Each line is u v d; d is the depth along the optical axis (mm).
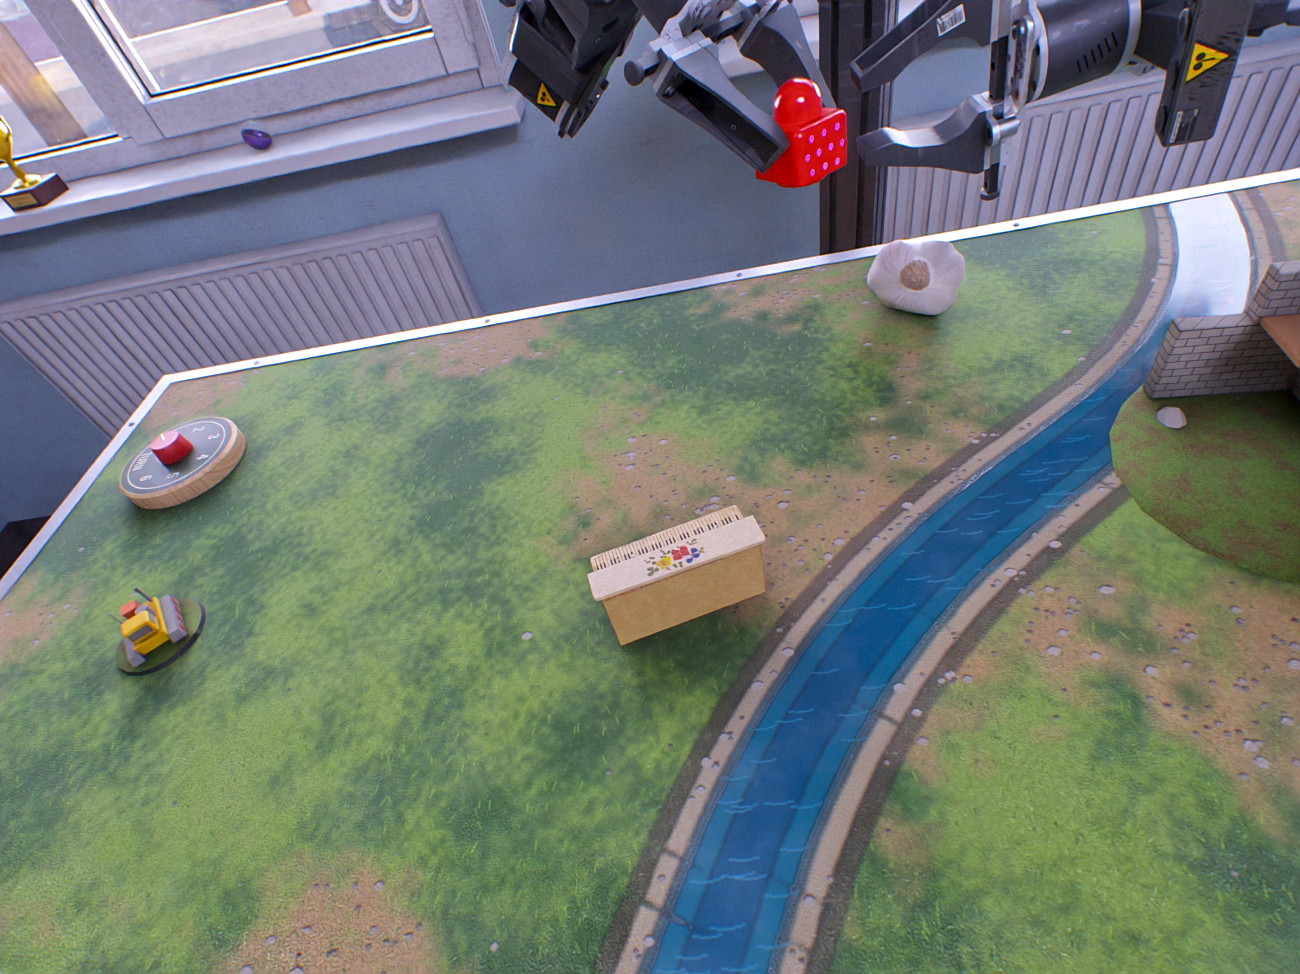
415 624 420
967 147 449
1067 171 1285
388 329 1501
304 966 300
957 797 297
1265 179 576
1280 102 1200
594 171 1310
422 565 453
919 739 317
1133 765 293
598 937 286
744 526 364
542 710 364
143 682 429
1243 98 1194
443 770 351
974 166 460
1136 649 327
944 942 263
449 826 330
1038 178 1288
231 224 1369
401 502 501
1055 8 392
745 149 440
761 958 271
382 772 356
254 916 318
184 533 524
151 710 413
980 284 552
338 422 589
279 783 363
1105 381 452
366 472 533
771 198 1356
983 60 1188
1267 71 1169
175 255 1414
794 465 452
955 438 442
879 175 712
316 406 613
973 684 330
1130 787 288
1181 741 296
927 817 294
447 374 609
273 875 330
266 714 395
